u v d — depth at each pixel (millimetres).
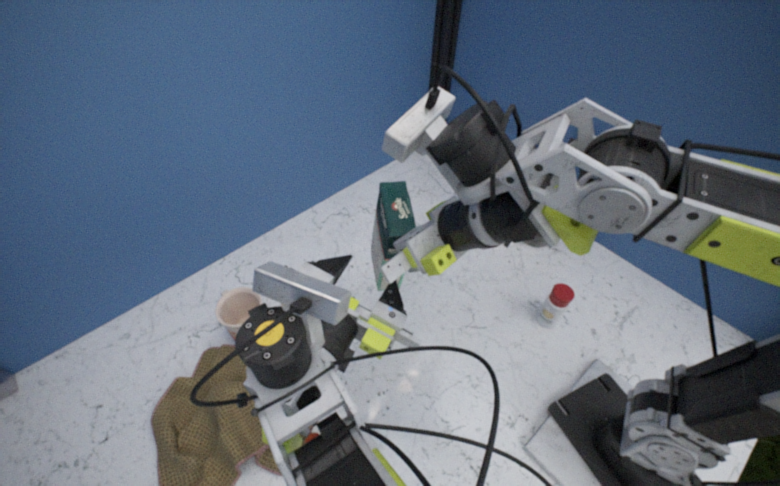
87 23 477
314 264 504
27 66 465
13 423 632
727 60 552
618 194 269
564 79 739
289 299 350
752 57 532
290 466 344
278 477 578
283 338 344
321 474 321
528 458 593
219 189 739
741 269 267
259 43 628
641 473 504
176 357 700
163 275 768
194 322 745
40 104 492
